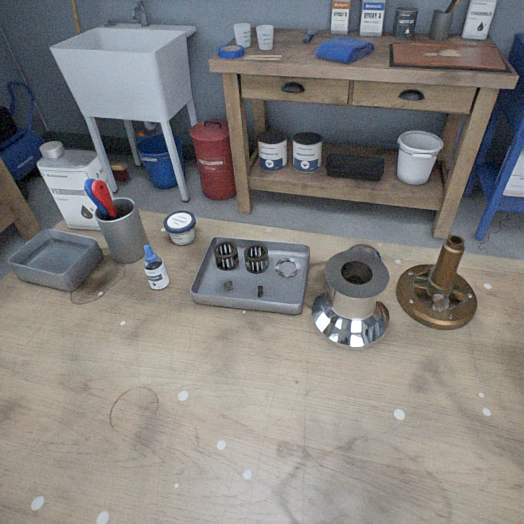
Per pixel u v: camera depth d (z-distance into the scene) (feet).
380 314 2.003
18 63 7.953
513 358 1.895
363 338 1.929
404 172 6.133
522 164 5.686
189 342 2.009
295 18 6.225
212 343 2.001
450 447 1.595
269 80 5.328
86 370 1.902
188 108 7.160
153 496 1.489
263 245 2.376
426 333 2.016
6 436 1.672
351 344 1.926
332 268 1.904
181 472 1.549
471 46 5.154
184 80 6.568
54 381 1.861
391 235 6.469
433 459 1.562
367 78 4.836
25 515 1.453
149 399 1.782
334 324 1.963
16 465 1.584
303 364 1.898
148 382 1.846
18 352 1.988
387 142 7.254
